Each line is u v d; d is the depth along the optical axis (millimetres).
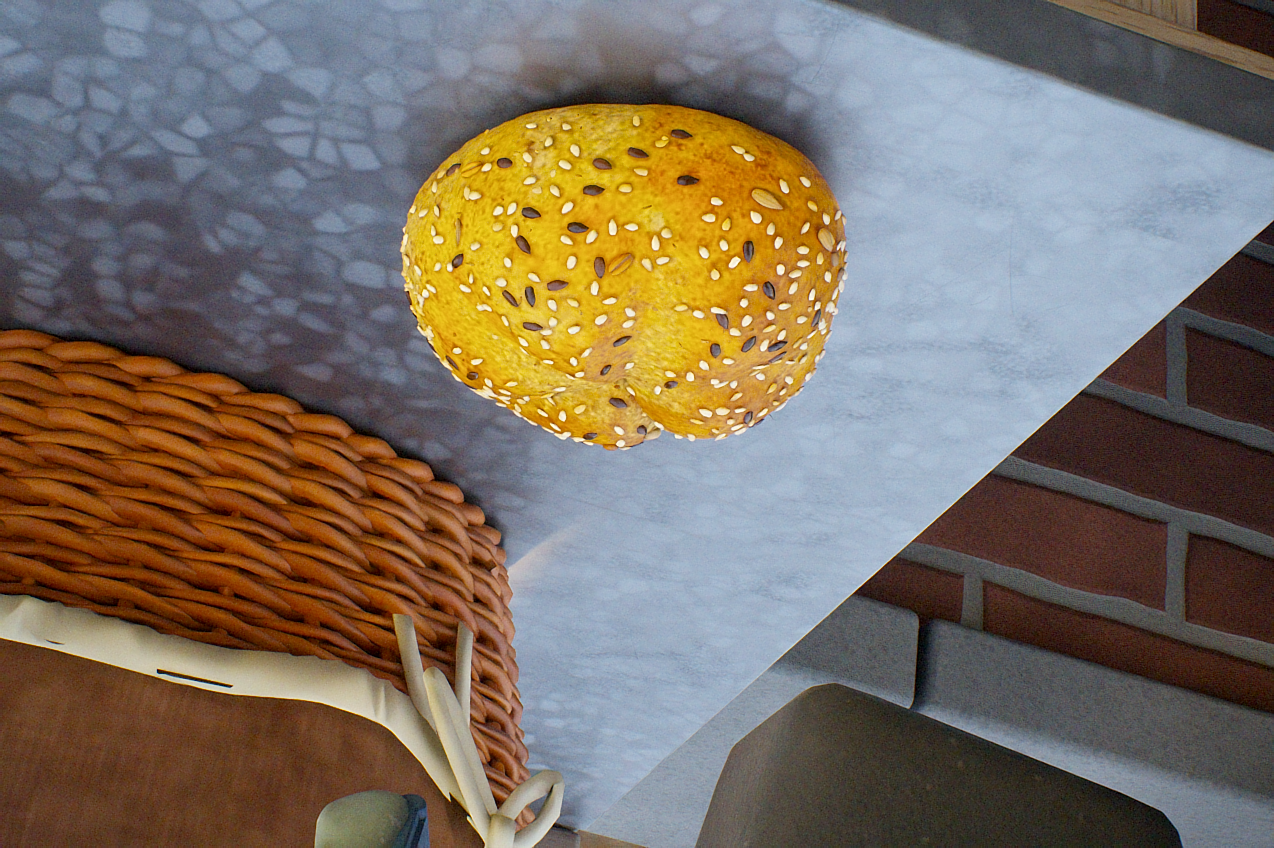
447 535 602
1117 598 1039
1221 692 1031
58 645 491
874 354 522
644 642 689
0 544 526
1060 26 435
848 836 114
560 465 596
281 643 536
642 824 1130
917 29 422
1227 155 438
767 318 439
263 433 572
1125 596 1041
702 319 438
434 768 522
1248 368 1138
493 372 466
